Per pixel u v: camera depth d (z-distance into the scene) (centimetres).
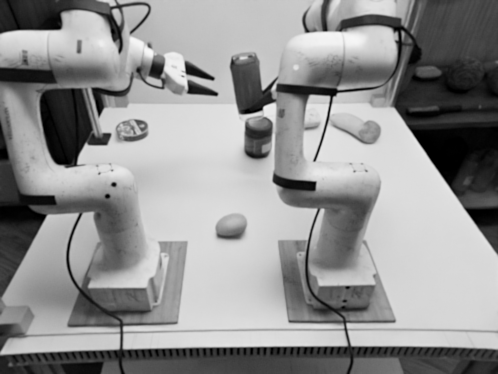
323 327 73.0
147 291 70.4
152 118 133.0
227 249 87.4
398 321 74.3
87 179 60.8
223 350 71.5
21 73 54.4
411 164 113.5
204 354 72.6
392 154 117.4
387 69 57.4
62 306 76.1
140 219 69.3
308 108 139.7
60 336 71.7
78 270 82.8
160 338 71.4
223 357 72.8
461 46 203.0
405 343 71.3
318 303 73.6
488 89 186.1
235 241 89.3
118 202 62.4
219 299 77.4
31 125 58.7
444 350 72.1
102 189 60.9
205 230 92.0
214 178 107.6
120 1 119.8
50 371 85.8
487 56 207.7
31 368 81.3
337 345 70.7
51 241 89.1
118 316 73.5
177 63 86.2
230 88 138.2
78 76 56.1
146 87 137.5
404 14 124.0
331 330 73.0
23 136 57.6
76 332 72.0
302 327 73.0
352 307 75.0
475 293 79.6
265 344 70.6
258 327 72.8
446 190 104.5
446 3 189.0
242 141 122.5
